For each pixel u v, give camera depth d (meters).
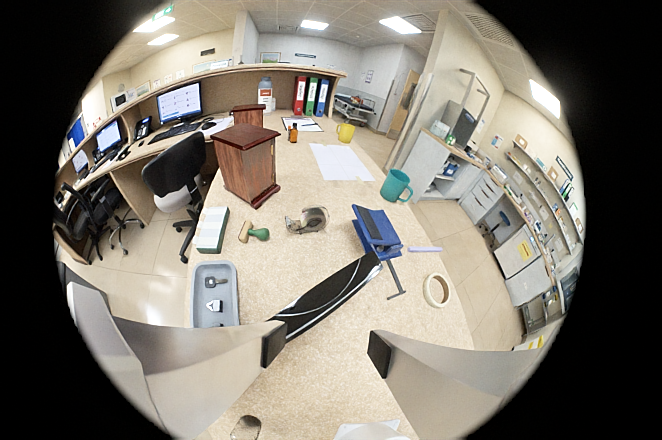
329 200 0.445
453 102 1.125
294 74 0.942
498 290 1.055
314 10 1.063
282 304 0.248
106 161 0.420
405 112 3.080
